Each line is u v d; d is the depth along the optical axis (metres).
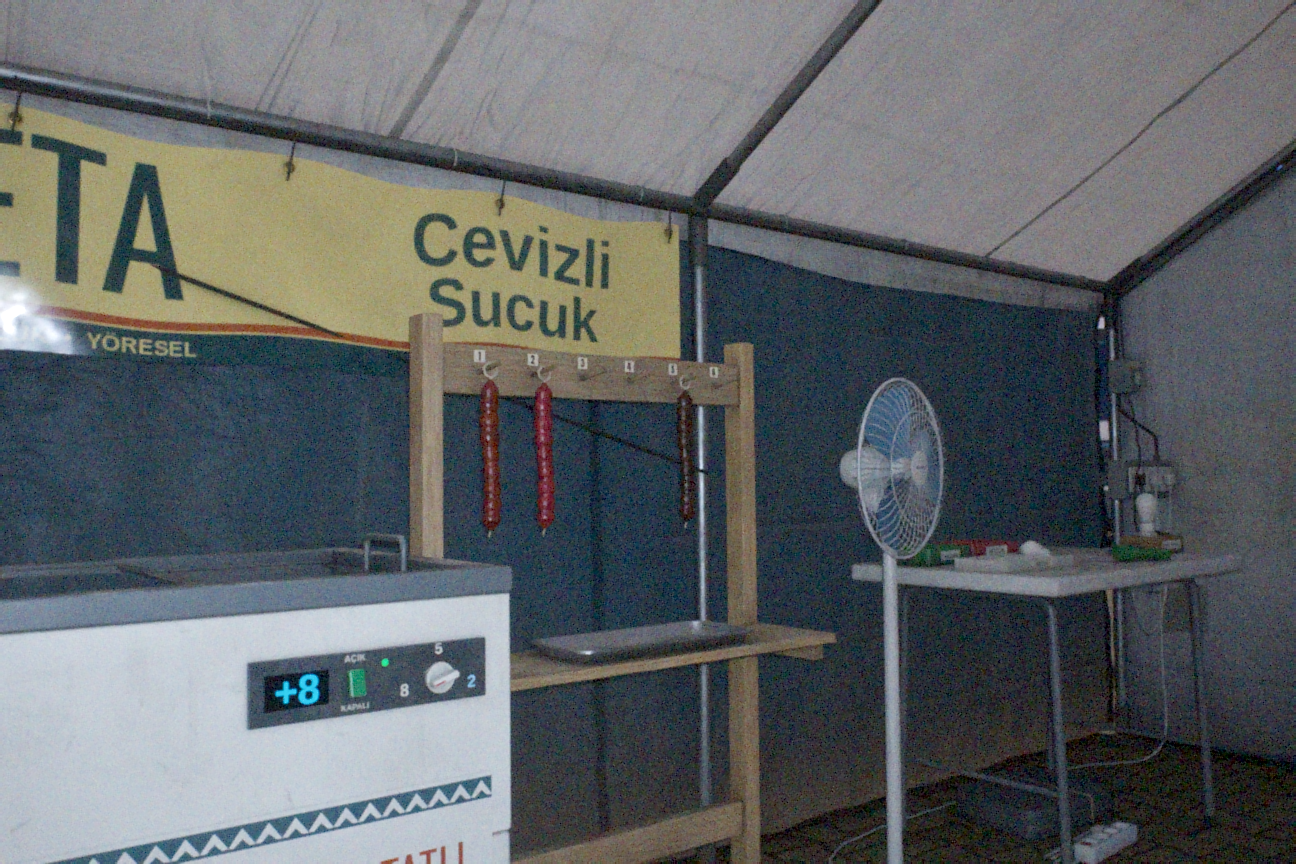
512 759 2.388
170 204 1.899
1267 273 3.576
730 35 2.266
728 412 2.396
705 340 2.679
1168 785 3.322
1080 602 3.865
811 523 3.008
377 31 1.943
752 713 2.346
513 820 2.374
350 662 1.265
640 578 2.618
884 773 3.170
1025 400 3.731
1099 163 3.154
